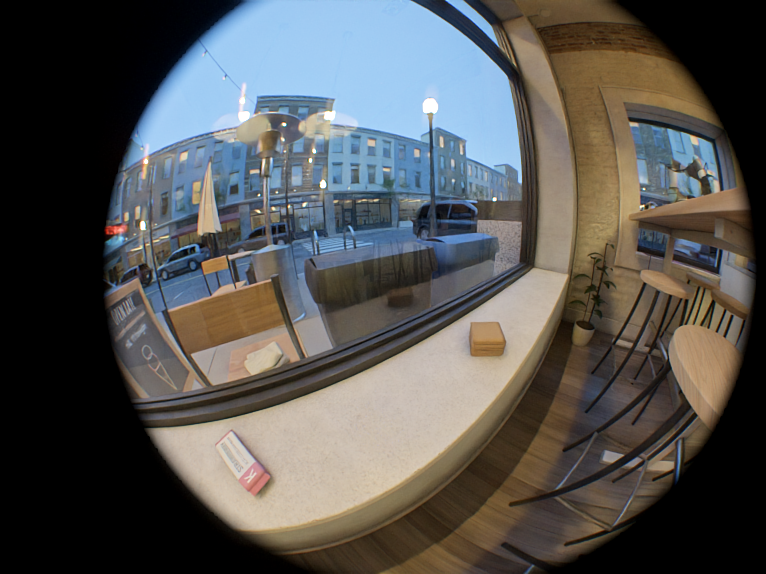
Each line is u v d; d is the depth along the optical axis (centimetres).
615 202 92.3
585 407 57.3
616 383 61.4
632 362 69.1
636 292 88.8
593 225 112.0
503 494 29.1
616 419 22.7
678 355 7.8
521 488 29.5
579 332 104.7
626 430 30.0
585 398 62.8
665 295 64.5
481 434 36.8
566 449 38.1
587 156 98.3
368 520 11.9
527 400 74.9
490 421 37.8
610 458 21.3
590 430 43.0
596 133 83.2
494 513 21.4
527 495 25.4
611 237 101.3
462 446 27.7
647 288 79.5
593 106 72.8
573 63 59.6
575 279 133.3
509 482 34.0
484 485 35.2
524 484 31.0
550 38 54.1
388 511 16.0
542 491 24.7
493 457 47.7
